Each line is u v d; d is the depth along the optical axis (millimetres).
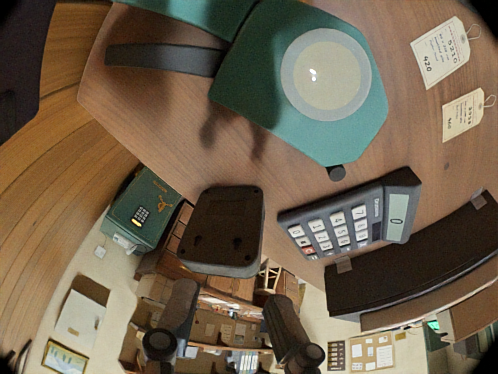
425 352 677
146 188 1278
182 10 68
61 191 280
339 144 113
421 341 810
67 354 471
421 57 74
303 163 177
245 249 145
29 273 226
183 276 1174
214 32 79
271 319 70
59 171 227
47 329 468
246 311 1680
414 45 70
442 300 130
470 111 77
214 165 196
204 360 1265
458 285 118
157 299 981
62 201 313
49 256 371
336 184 188
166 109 155
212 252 147
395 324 172
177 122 164
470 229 132
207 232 165
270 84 95
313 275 378
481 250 98
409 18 56
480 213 122
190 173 209
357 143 110
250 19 69
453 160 123
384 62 92
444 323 117
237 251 145
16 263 151
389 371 826
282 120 110
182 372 1029
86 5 58
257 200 189
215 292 1291
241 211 181
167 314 51
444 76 73
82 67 122
